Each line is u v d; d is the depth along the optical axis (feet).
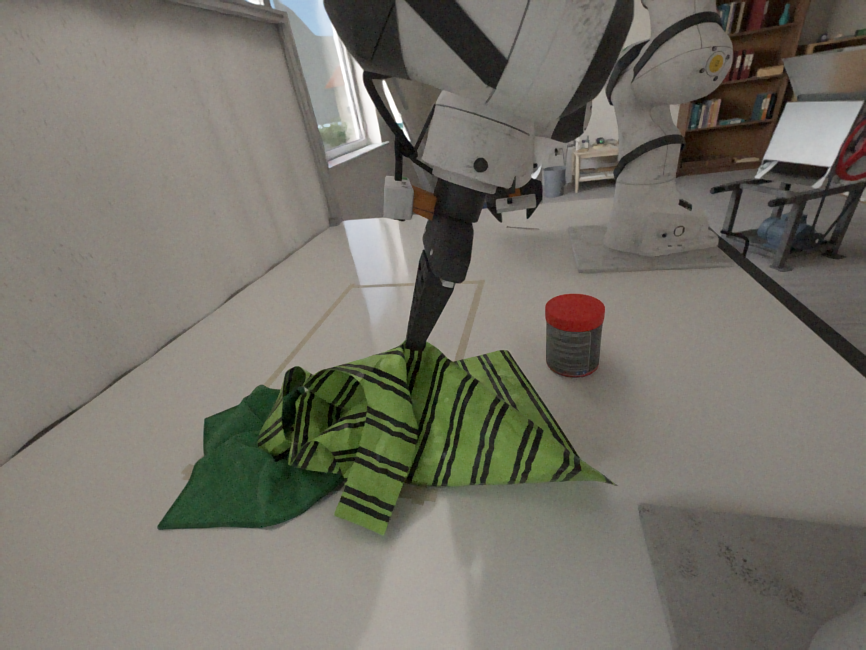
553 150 14.840
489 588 1.049
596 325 1.579
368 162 9.747
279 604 1.093
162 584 1.192
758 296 2.059
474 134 0.991
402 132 1.077
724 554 1.008
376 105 0.967
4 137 1.817
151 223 2.503
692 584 0.961
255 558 1.219
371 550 1.186
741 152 13.571
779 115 12.619
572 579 1.038
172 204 2.654
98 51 2.216
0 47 1.824
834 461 1.214
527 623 0.969
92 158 2.192
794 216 6.737
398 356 1.323
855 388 1.446
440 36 0.664
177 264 2.676
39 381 1.951
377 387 1.275
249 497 1.409
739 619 0.890
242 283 3.331
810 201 9.869
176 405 1.986
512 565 1.090
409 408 1.303
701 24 1.944
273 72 3.755
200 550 1.271
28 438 1.916
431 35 0.673
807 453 1.251
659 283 2.332
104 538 1.365
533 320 2.183
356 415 1.336
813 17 11.494
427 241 1.260
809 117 6.698
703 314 1.992
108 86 2.263
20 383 1.888
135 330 2.389
